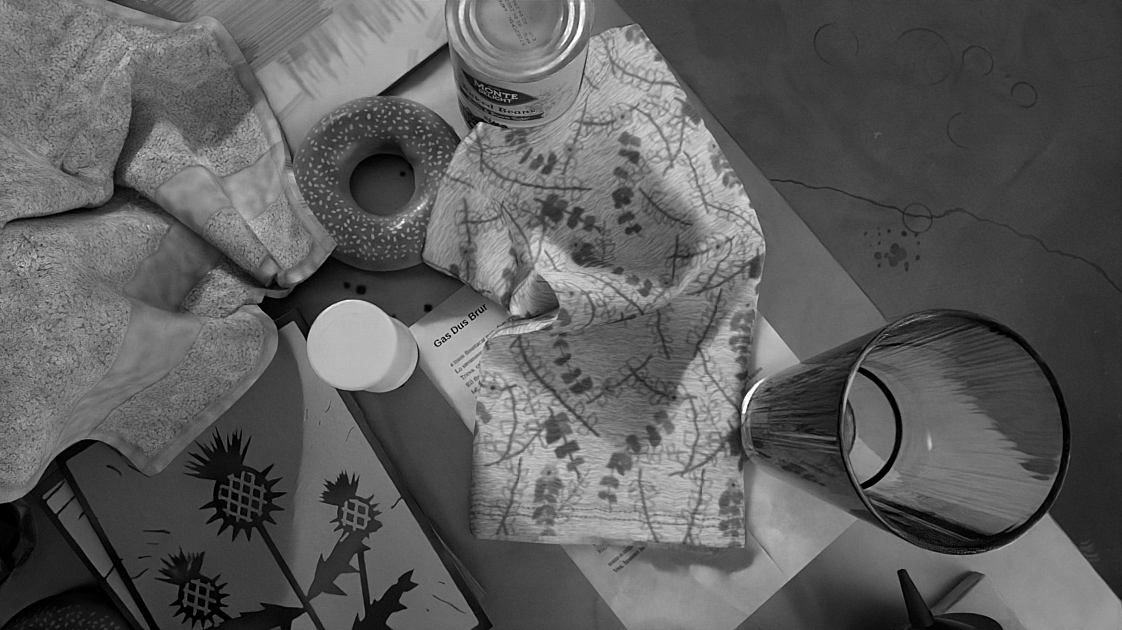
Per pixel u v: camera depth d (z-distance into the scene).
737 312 0.458
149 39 0.462
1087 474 1.369
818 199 1.421
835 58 1.462
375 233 0.429
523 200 0.462
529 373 0.449
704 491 0.441
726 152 0.479
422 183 0.438
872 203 1.424
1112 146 1.462
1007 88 1.469
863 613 0.443
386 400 0.449
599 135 0.471
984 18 1.488
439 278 0.460
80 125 0.440
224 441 0.409
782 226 0.474
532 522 0.434
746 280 0.462
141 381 0.363
